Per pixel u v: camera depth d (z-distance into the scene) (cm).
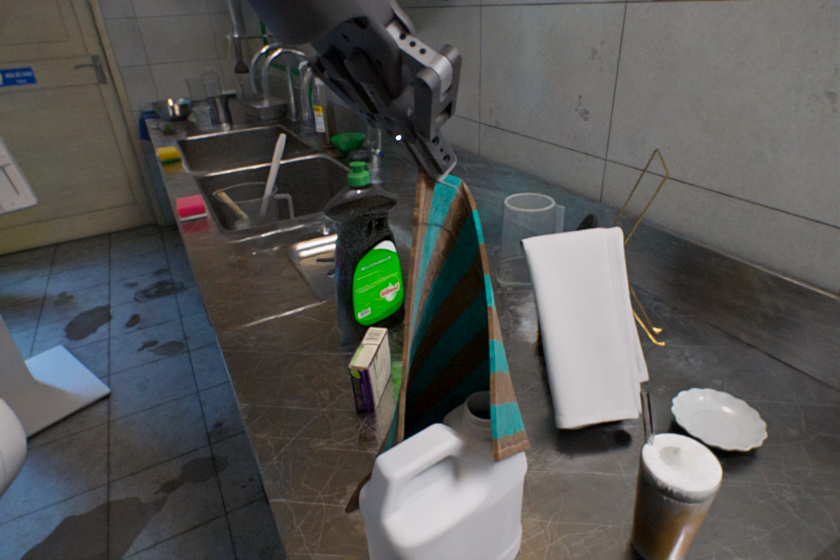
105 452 167.9
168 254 302.7
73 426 179.3
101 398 191.0
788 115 63.6
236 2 309.8
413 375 49.7
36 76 285.7
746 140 68.9
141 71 300.8
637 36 79.2
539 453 58.7
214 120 236.8
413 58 25.2
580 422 58.8
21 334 233.1
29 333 233.5
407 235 116.0
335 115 206.7
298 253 113.4
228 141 221.8
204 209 129.5
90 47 292.0
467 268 41.8
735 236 73.8
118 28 287.5
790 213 66.4
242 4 305.8
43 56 284.8
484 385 48.8
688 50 72.7
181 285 267.5
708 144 73.7
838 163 60.3
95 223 329.2
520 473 42.2
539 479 55.6
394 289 79.6
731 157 71.3
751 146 68.5
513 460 41.1
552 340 60.5
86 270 288.6
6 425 41.8
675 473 41.5
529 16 98.6
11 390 189.9
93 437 174.1
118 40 289.7
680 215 80.8
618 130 87.1
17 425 42.9
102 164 319.1
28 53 281.2
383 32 24.7
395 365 74.0
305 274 106.2
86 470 161.7
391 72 26.7
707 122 73.0
